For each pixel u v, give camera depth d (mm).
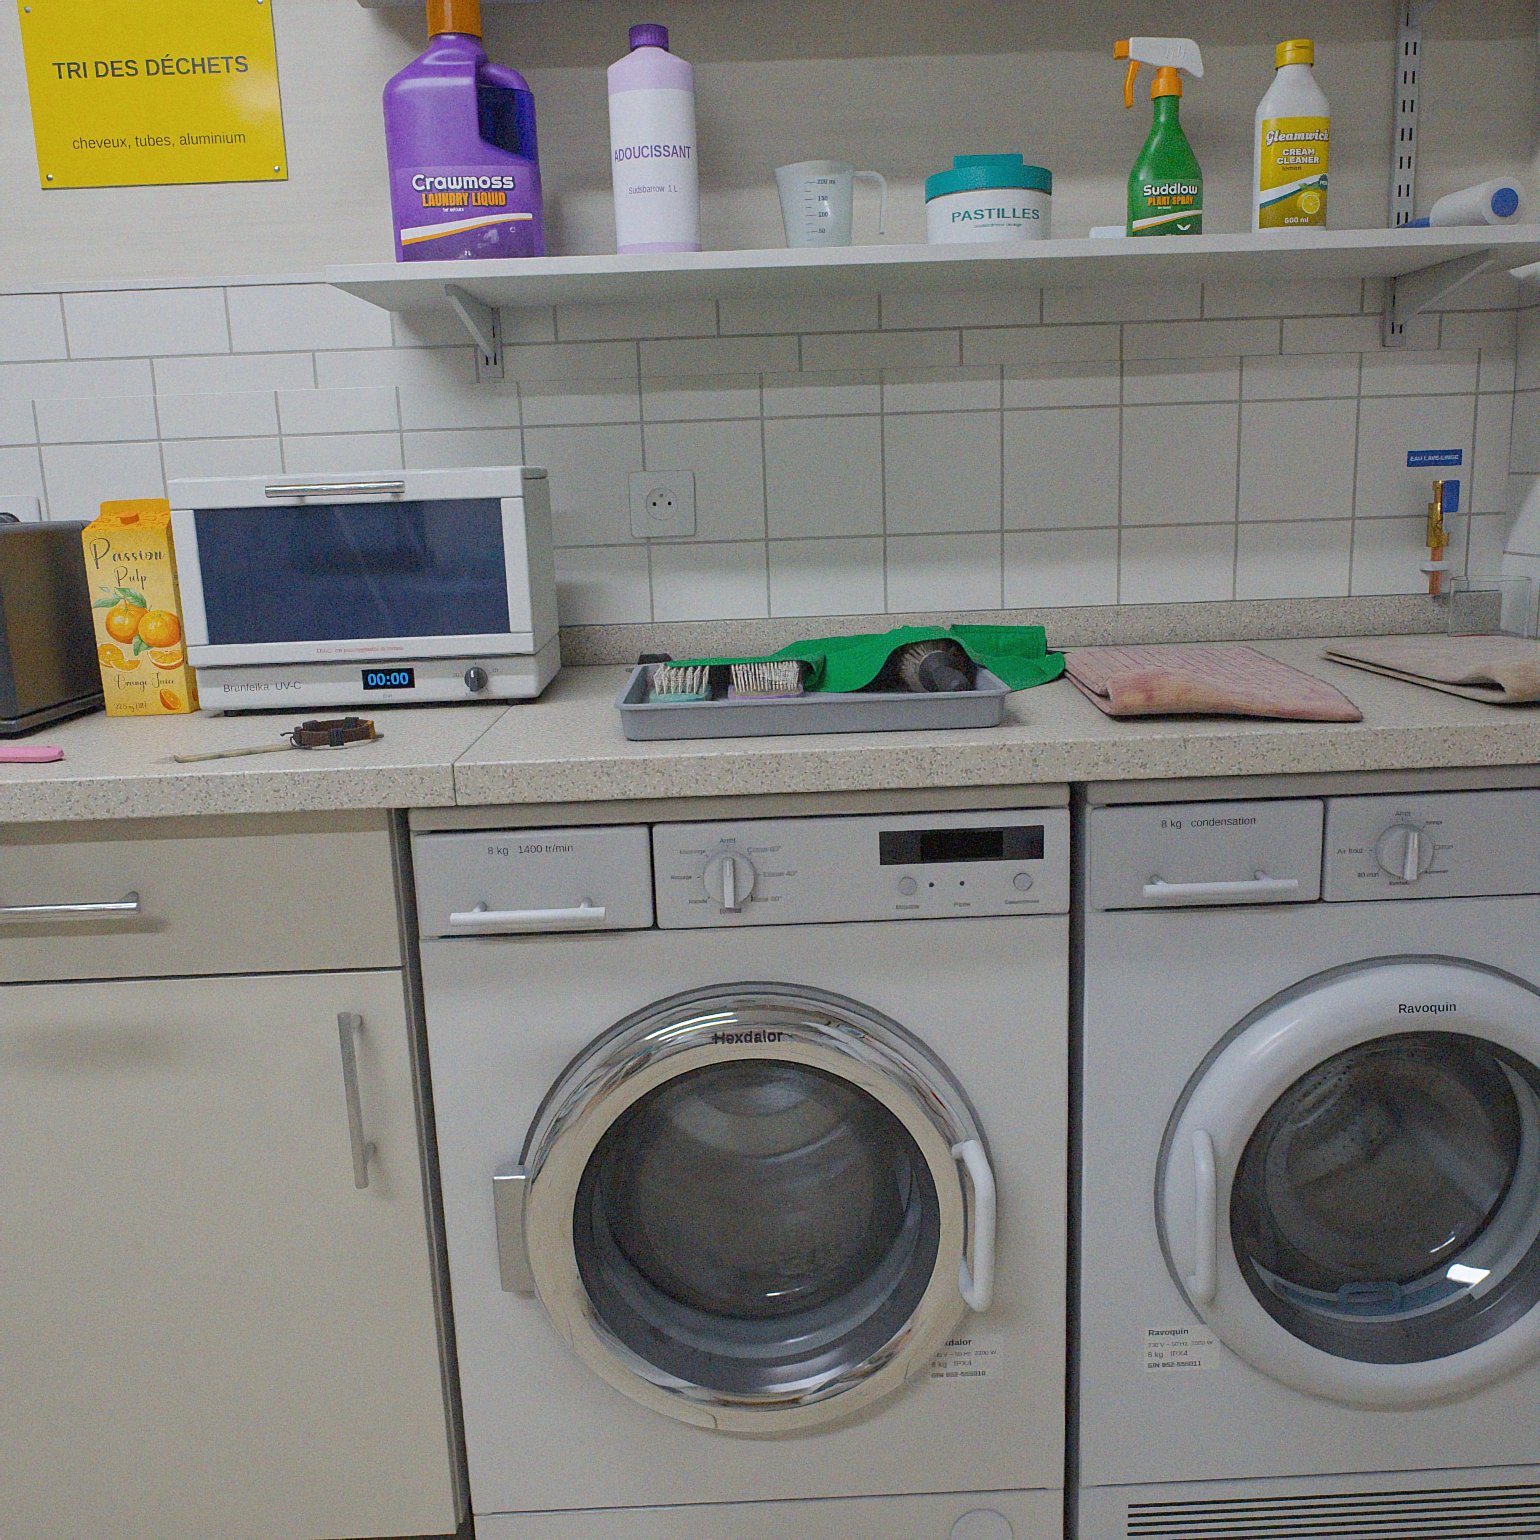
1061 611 1839
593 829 1297
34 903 1294
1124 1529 1466
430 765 1230
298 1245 1370
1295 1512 1466
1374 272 1712
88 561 1524
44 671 1481
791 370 1784
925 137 1732
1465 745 1243
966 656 1424
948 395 1791
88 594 1578
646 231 1575
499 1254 1353
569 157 1729
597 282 1558
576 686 1660
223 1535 1435
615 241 1750
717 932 1321
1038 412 1797
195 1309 1382
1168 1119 1369
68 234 1736
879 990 1336
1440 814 1307
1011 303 1772
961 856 1305
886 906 1315
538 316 1764
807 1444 1435
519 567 1485
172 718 1533
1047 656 1635
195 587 1477
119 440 1782
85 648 1567
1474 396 1804
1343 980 1322
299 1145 1348
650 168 1560
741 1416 1373
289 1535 1436
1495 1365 1378
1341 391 1799
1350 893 1321
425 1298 1384
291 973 1318
